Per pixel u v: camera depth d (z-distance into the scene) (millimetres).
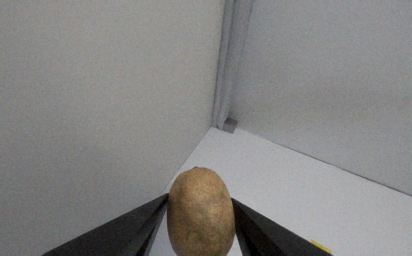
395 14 127
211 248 56
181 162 240
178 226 62
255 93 249
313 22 157
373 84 165
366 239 180
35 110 57
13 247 68
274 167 254
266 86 231
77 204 90
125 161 115
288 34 174
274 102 242
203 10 131
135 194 148
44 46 52
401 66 145
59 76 59
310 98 209
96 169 93
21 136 56
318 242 175
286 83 212
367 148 213
